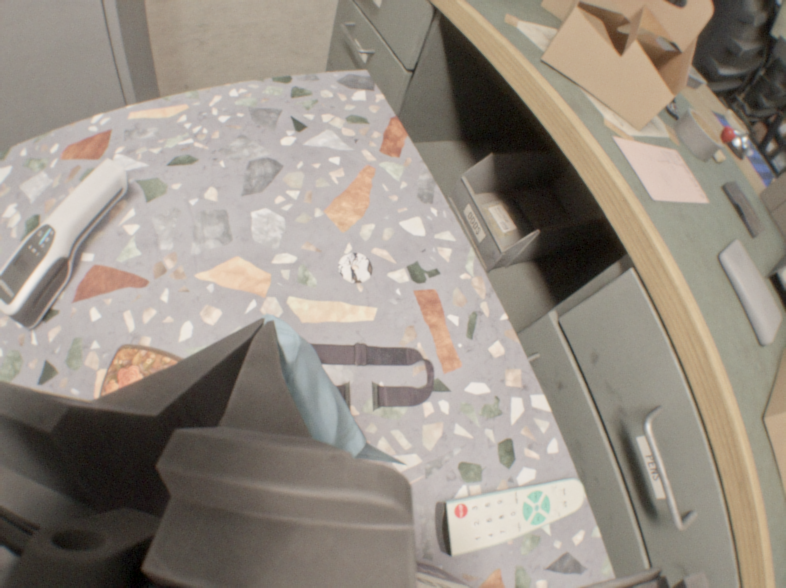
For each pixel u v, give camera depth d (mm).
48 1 355
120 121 468
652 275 373
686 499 346
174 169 453
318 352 395
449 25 637
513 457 395
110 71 562
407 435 382
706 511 314
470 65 755
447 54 709
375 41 828
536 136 1098
